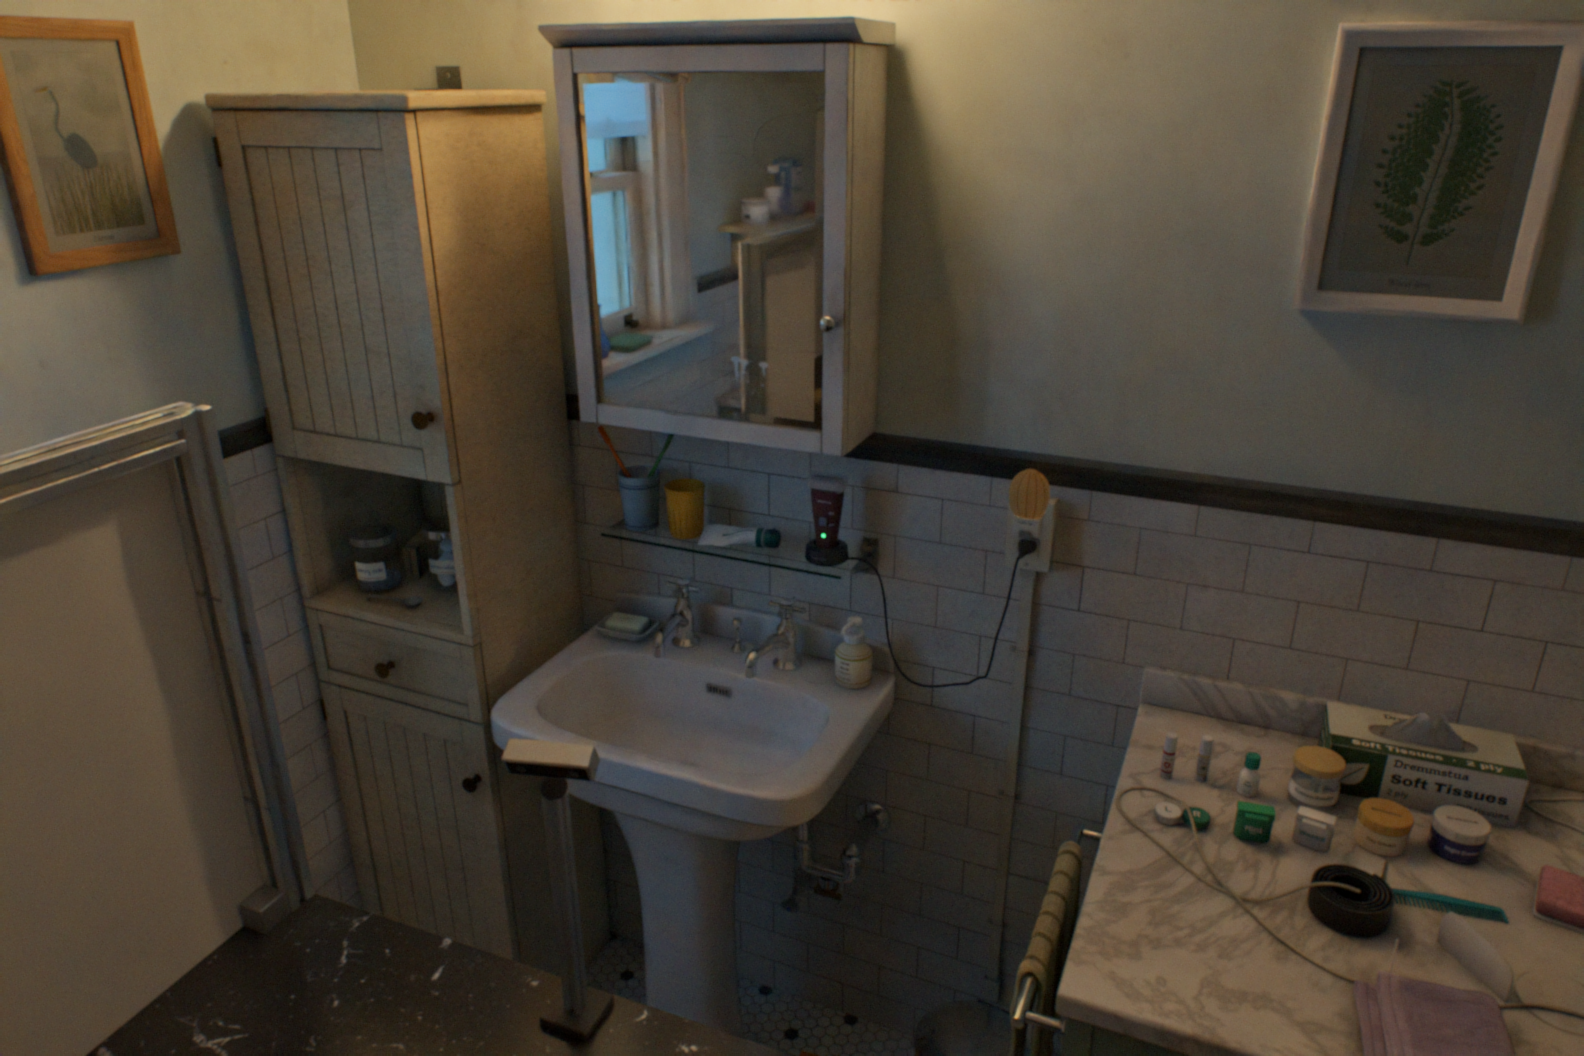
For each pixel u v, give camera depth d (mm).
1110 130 1459
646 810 1686
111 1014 1187
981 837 1933
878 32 1454
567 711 1877
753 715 1878
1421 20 1280
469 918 2091
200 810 1260
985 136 1527
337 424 1771
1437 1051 1061
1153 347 1534
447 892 2090
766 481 1857
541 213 1803
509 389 1798
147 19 1564
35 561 1039
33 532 1034
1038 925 1405
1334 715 1523
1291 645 1589
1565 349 1336
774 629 1932
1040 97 1480
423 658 1884
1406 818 1355
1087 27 1427
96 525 1092
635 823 1756
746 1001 2253
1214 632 1630
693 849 1743
